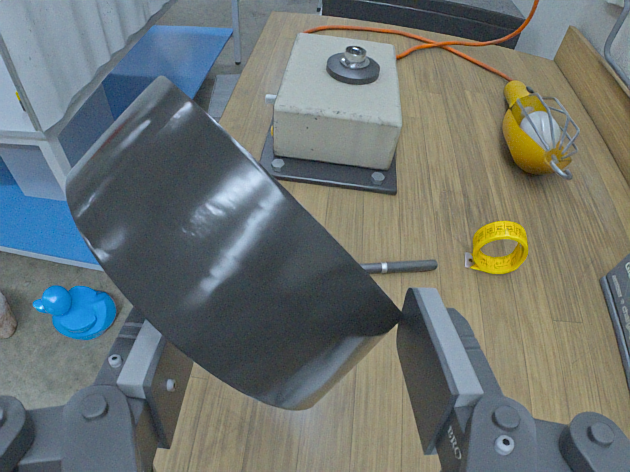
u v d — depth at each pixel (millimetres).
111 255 70
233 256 70
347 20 764
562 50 726
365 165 472
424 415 82
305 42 517
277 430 300
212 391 315
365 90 452
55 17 662
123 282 69
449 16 853
